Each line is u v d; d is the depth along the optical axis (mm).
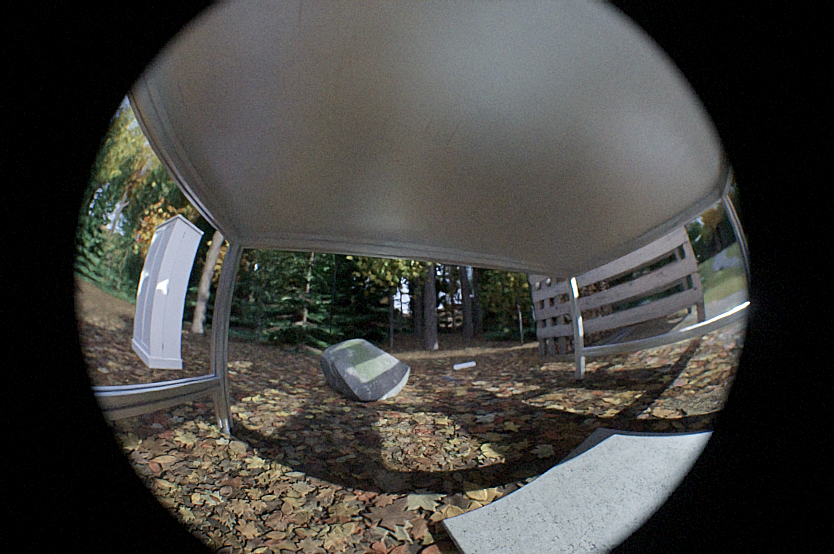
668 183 168
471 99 211
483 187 419
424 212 526
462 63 151
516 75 151
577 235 594
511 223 563
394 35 111
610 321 1195
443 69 165
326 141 283
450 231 626
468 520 147
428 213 530
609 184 305
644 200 292
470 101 215
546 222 538
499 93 191
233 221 458
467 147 311
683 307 399
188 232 717
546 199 430
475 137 286
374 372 1156
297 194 412
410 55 144
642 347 439
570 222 517
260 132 219
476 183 408
